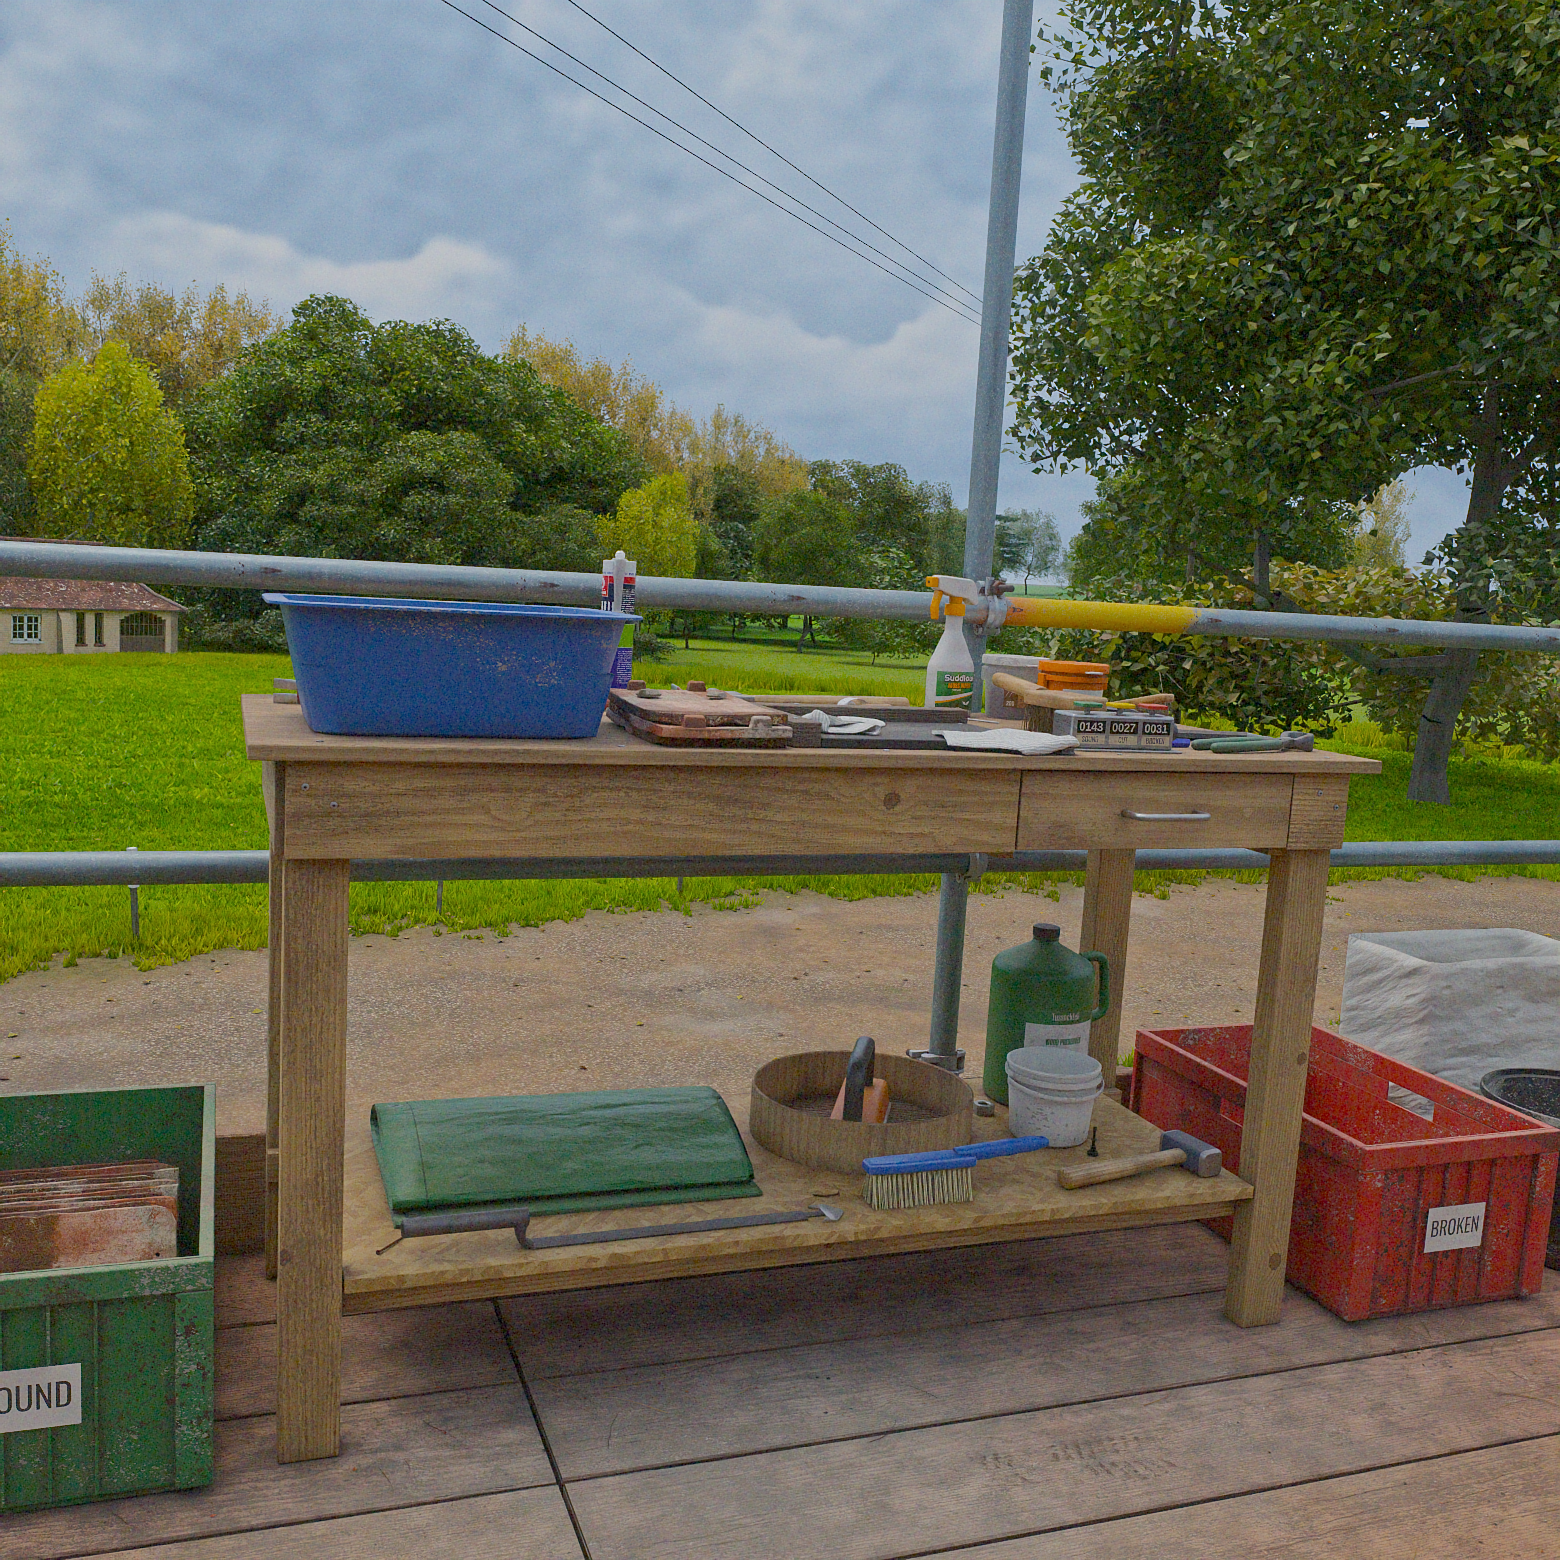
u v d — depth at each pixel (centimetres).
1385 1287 226.2
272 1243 219.2
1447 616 2480.3
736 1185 207.5
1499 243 2429.2
